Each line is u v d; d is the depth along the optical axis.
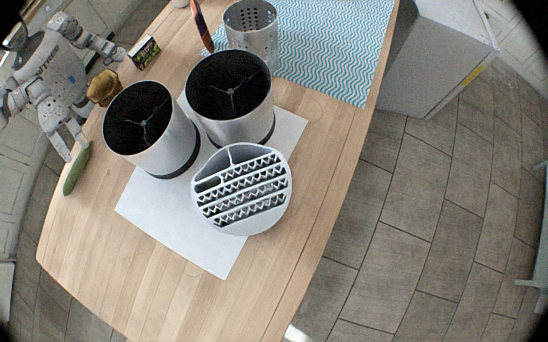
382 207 1.483
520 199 1.439
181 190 0.605
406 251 1.422
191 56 0.683
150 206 0.599
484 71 1.677
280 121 0.630
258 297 0.552
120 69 0.690
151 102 0.554
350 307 1.372
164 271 0.568
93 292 0.558
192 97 0.504
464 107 1.603
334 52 0.670
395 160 1.536
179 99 0.654
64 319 1.372
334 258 1.435
